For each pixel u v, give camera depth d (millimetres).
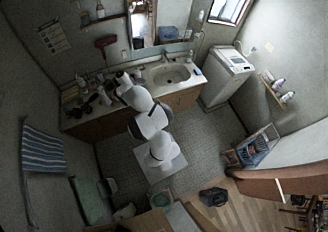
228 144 1769
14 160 243
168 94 1188
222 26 1174
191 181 1452
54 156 542
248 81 1564
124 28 811
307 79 710
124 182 1332
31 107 481
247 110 1771
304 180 476
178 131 1771
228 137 1827
